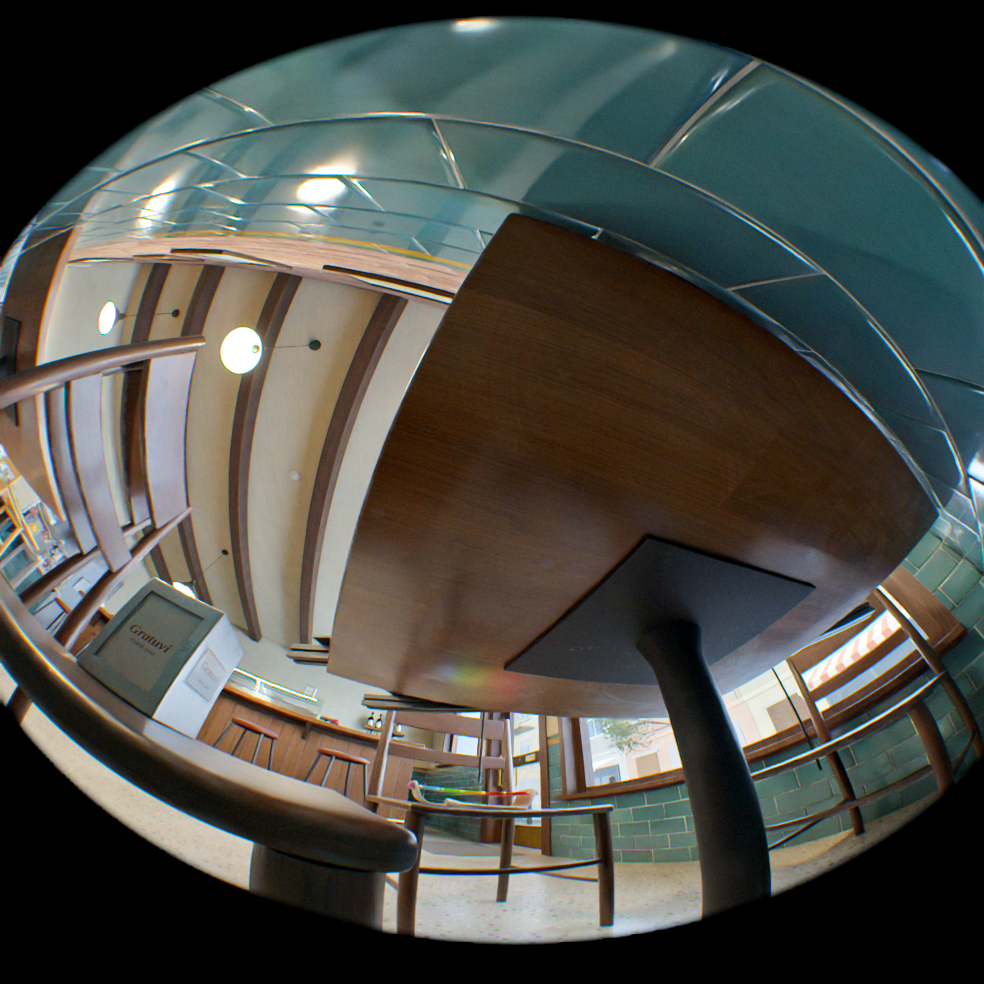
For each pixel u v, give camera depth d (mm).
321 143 78
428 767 2904
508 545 312
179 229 277
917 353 94
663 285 198
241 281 1644
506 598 350
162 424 321
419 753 639
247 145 58
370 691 3859
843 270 82
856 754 297
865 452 257
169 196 105
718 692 273
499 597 350
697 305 204
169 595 193
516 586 340
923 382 112
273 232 362
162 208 137
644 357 227
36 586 136
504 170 114
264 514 2672
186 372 321
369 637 403
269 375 2049
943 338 64
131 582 2904
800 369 222
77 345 1157
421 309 1869
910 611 516
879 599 545
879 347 122
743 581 334
